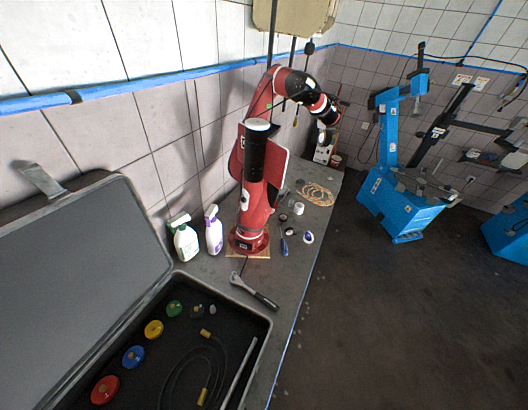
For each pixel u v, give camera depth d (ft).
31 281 1.434
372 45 8.246
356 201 9.404
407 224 7.242
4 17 1.138
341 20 7.991
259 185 2.631
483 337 5.737
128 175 2.103
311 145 11.433
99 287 1.863
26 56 1.260
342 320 5.541
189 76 2.191
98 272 1.817
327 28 2.994
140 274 2.237
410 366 4.995
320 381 4.558
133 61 1.772
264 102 2.811
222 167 3.774
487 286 6.956
